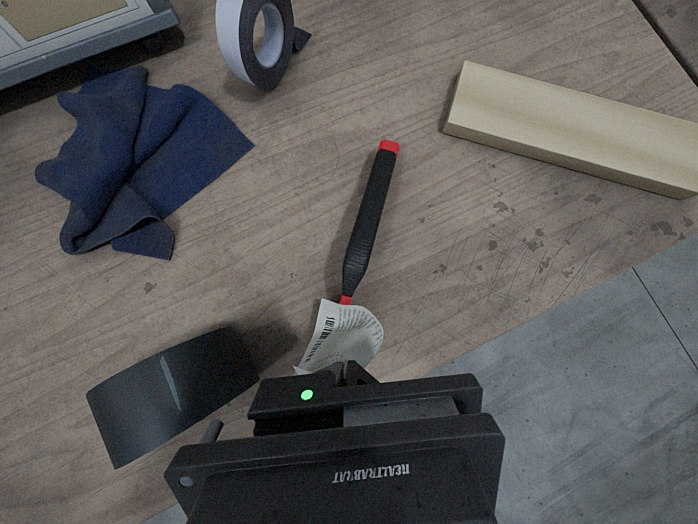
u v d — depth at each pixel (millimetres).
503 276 262
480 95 272
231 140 279
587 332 1122
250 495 71
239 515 67
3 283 254
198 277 257
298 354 248
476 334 253
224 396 170
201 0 307
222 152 277
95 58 293
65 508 225
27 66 251
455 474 70
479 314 256
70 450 232
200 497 72
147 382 153
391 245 265
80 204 233
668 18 313
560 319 1129
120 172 250
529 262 265
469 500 65
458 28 307
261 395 99
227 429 237
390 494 68
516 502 1018
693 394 1090
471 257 265
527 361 1100
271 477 74
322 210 270
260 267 260
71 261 258
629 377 1096
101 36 256
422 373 247
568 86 297
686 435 1065
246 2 210
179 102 271
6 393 239
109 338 247
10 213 265
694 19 313
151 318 251
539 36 307
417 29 306
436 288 259
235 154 277
